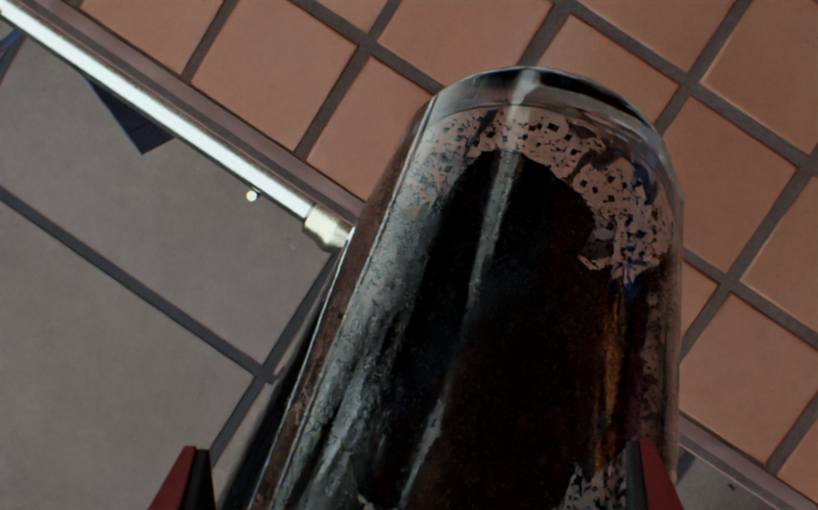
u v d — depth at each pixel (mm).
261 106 698
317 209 799
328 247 803
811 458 688
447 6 679
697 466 1658
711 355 687
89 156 1701
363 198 698
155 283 1714
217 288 1704
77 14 703
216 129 704
